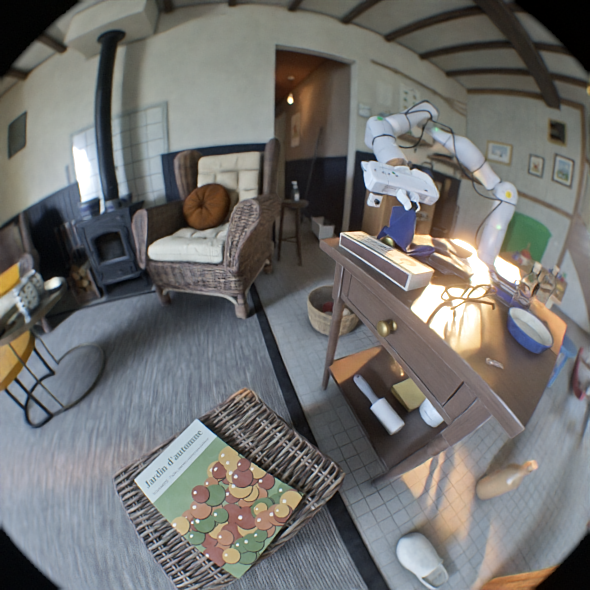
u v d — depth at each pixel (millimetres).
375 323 416
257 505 266
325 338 1069
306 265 1782
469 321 246
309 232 2613
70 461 372
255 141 1513
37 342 820
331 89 1754
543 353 177
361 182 2016
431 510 382
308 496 288
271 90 1263
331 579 244
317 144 2372
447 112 1696
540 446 397
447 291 254
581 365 635
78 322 1061
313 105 2237
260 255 1288
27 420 379
